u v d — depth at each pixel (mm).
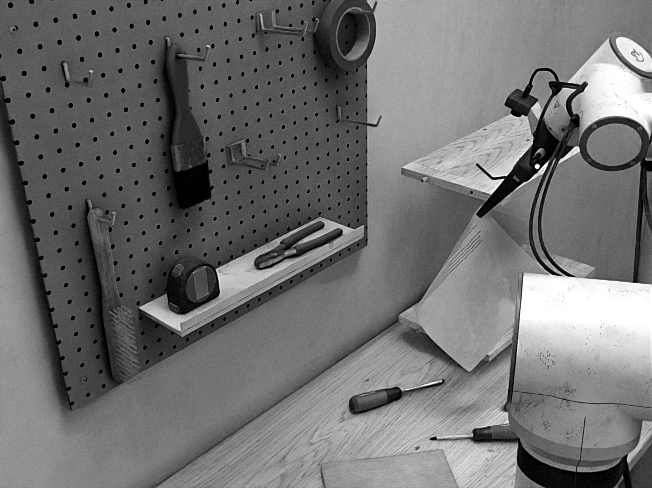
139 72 1049
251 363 1432
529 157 1145
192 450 1384
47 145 982
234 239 1272
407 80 1528
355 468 1346
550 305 677
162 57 1069
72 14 956
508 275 1327
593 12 2022
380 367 1607
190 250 1209
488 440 1413
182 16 1073
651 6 2280
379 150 1527
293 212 1359
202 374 1346
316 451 1399
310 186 1371
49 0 929
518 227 1310
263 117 1240
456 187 1425
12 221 1004
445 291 1329
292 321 1484
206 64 1127
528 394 688
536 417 698
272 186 1301
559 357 665
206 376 1355
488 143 1590
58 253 1039
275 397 1514
